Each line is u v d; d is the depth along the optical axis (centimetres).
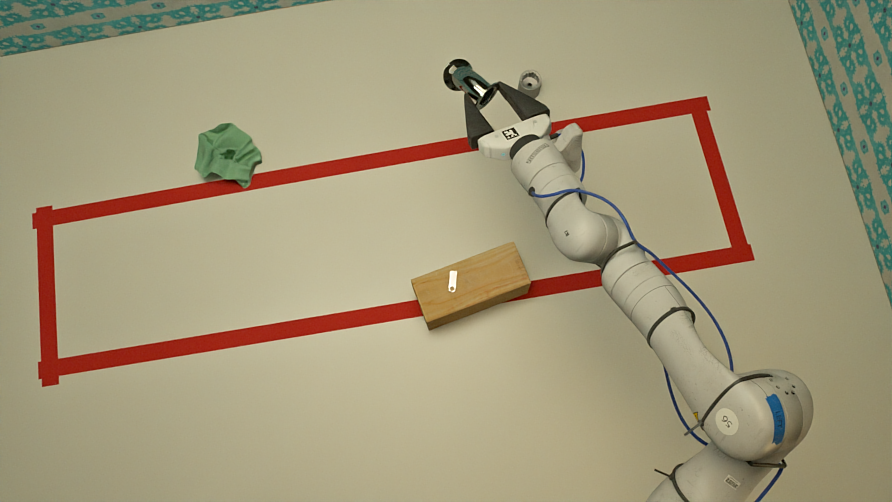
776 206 151.4
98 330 145.3
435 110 157.1
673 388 142.1
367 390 142.2
